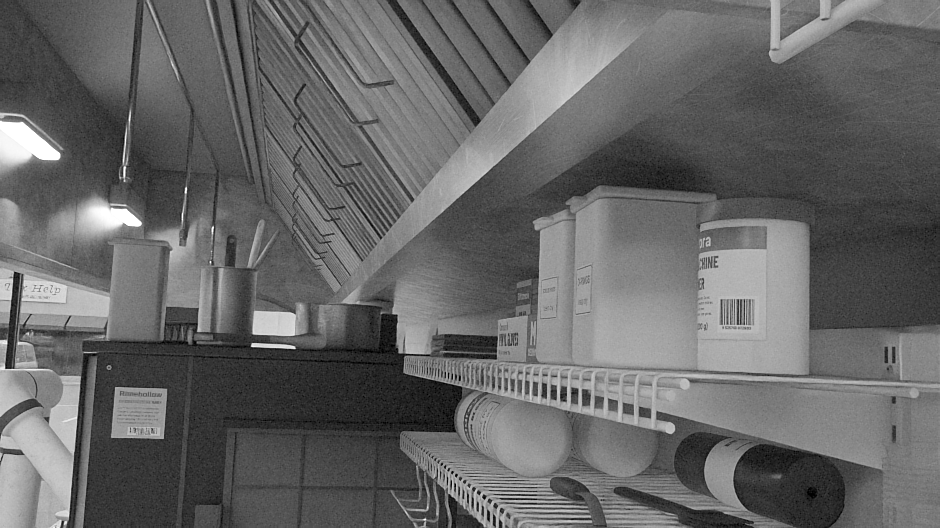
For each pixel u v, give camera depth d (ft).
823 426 2.369
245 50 6.037
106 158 9.622
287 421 5.177
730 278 1.854
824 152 1.911
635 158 2.248
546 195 2.857
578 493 2.603
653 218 2.248
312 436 5.220
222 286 5.619
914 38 1.317
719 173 2.223
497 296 6.188
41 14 6.619
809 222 1.870
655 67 1.515
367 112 4.281
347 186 6.091
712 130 1.923
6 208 6.434
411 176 4.322
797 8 1.241
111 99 8.876
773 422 2.342
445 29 2.748
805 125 1.779
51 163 7.519
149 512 5.032
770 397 2.346
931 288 2.291
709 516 2.445
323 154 6.119
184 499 5.075
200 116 9.392
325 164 6.243
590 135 1.992
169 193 12.378
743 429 2.323
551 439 3.307
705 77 1.556
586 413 1.980
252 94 7.068
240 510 5.128
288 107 6.188
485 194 2.774
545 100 1.864
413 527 5.287
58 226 7.863
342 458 5.249
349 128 4.861
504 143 2.224
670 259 2.244
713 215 1.892
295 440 5.222
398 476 5.321
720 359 1.854
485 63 2.677
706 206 1.915
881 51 1.399
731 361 1.837
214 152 11.124
